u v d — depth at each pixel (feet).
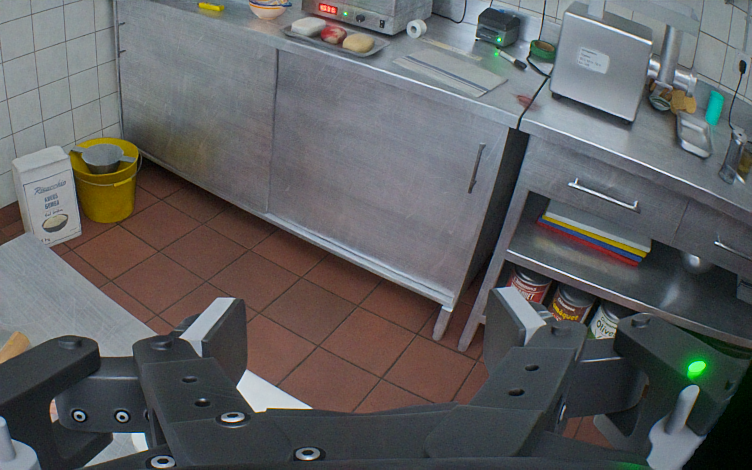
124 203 7.732
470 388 5.255
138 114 8.177
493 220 5.765
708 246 3.483
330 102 6.057
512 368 0.238
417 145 5.538
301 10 6.802
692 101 4.465
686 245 3.674
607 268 4.666
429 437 0.174
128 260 7.105
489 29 6.080
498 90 4.959
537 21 6.178
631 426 0.232
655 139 4.179
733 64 4.428
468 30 6.533
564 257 4.891
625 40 4.184
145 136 8.238
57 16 7.205
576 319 4.838
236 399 0.241
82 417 0.327
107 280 6.731
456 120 5.176
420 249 5.889
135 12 7.511
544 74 5.369
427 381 5.411
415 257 5.963
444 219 5.584
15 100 7.066
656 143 4.110
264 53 6.332
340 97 5.955
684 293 4.085
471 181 5.100
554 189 4.544
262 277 6.966
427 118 5.374
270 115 6.569
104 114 8.410
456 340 5.941
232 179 7.332
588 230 4.957
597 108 4.582
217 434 0.192
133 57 7.837
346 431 0.235
